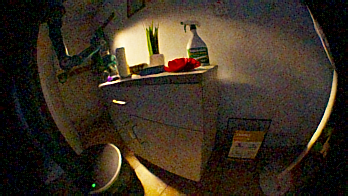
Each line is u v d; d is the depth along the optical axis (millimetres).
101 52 447
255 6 232
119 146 913
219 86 569
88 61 1317
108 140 1011
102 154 518
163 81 257
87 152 507
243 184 340
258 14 252
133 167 645
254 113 499
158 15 545
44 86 310
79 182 208
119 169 416
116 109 519
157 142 418
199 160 327
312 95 184
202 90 236
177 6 455
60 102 756
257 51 366
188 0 402
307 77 194
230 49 446
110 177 340
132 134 544
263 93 429
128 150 857
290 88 305
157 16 553
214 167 569
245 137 466
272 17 208
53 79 617
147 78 282
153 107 324
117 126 659
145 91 313
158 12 533
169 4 467
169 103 281
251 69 426
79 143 773
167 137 358
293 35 171
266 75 385
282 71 313
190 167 387
